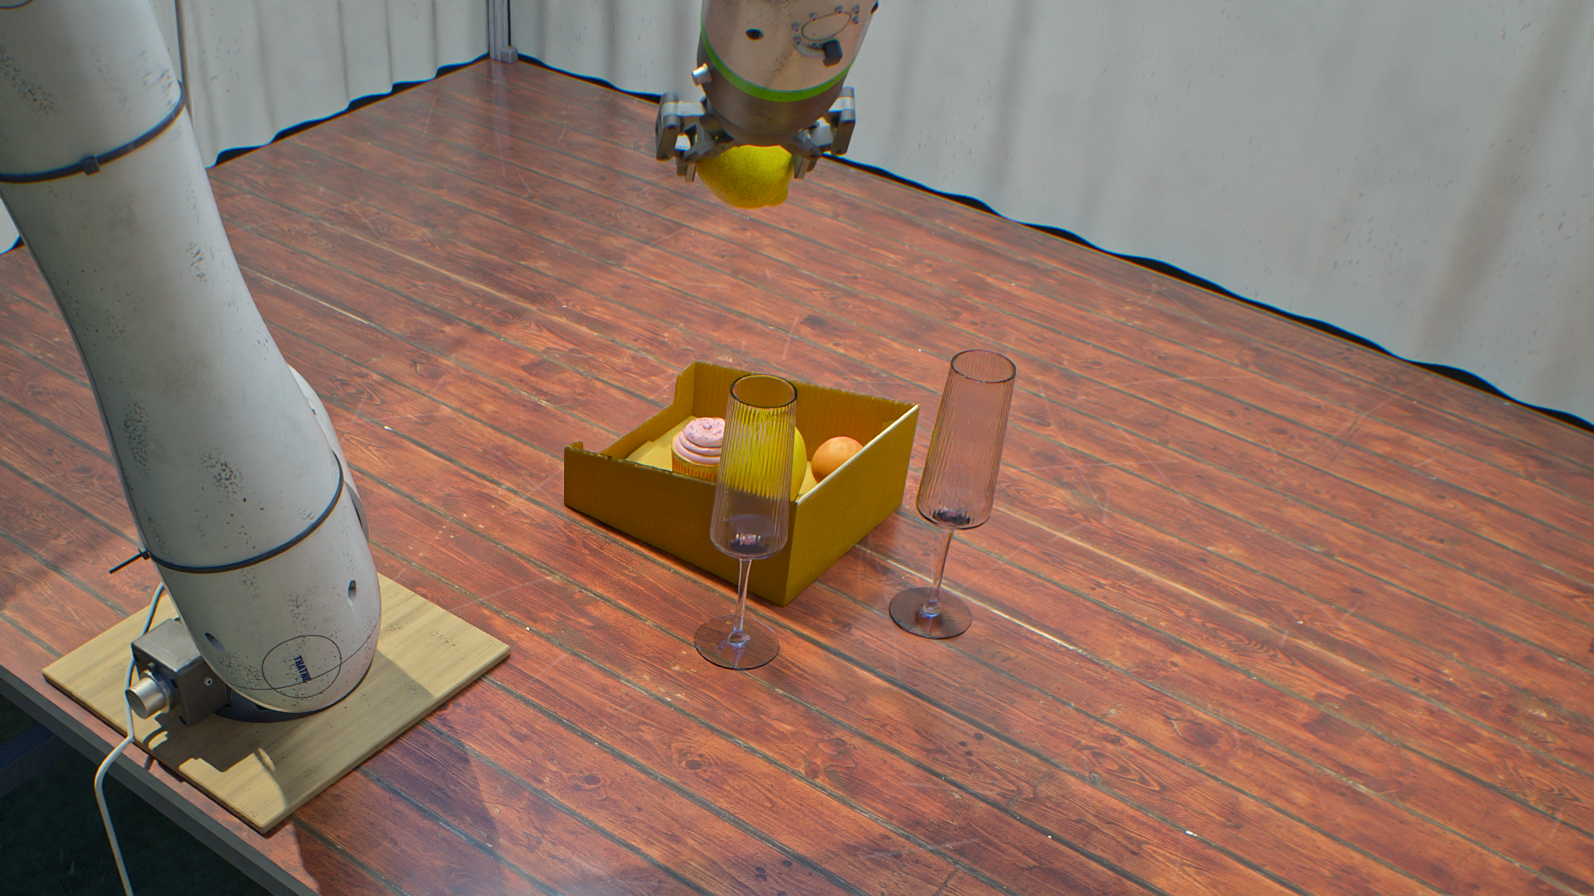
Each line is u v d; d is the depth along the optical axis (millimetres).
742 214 1796
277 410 810
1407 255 1537
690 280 1674
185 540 832
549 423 1462
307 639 893
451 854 1069
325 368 1532
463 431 1451
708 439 1337
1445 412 1514
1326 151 1534
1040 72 1675
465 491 1380
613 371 1532
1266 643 1245
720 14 867
